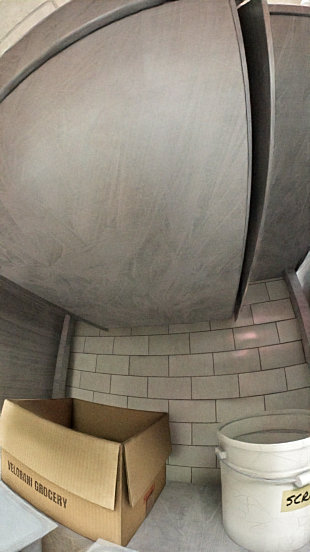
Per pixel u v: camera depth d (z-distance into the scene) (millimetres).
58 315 751
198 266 251
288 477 129
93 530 127
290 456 146
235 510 141
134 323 535
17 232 187
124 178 136
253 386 445
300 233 374
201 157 117
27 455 220
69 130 97
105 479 178
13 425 270
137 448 240
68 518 144
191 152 114
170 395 516
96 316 484
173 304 385
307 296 485
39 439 241
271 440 288
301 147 199
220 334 565
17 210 157
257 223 176
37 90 68
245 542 89
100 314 465
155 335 643
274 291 564
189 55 57
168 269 260
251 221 197
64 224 180
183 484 317
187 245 211
